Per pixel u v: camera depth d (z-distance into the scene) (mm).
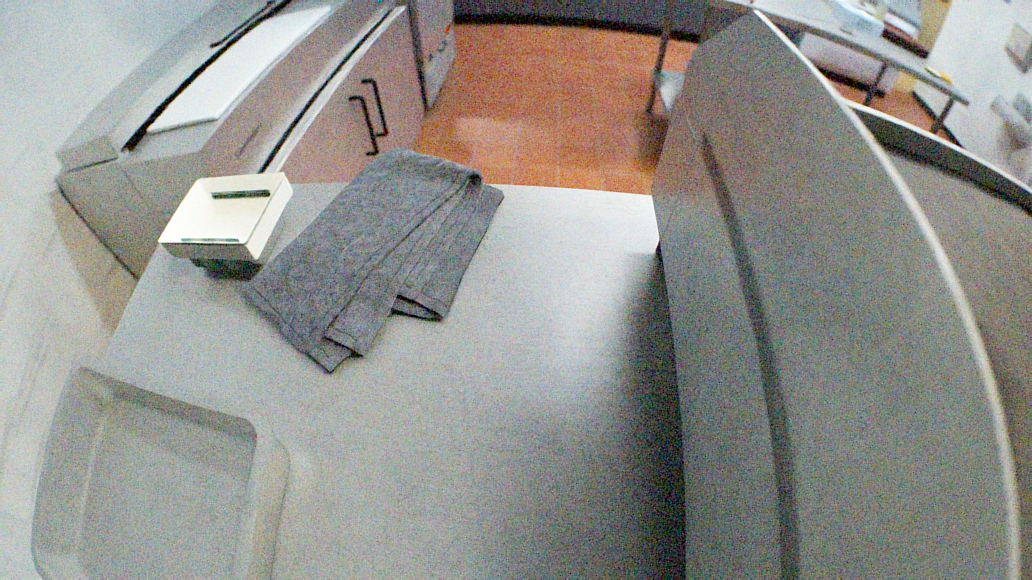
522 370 363
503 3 2688
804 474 128
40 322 608
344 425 330
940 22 2833
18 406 494
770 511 145
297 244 401
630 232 453
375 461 314
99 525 234
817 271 136
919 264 82
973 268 178
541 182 1801
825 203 130
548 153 1917
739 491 176
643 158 1918
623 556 275
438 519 290
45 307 628
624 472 313
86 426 273
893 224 94
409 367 362
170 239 376
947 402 67
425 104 2108
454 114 2107
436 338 379
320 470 306
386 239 402
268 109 784
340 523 283
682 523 287
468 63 2461
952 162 281
